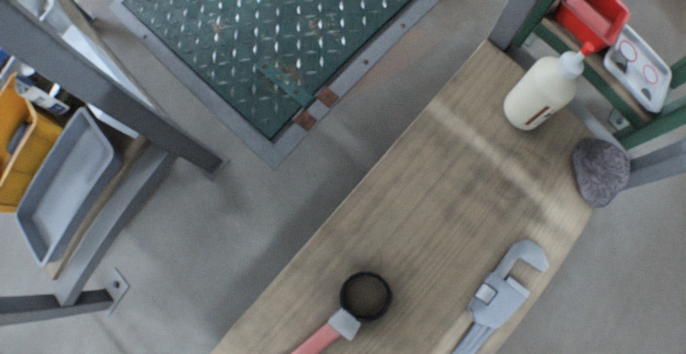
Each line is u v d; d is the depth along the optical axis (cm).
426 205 53.3
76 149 54.9
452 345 49.6
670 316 68.8
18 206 48.3
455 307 50.6
